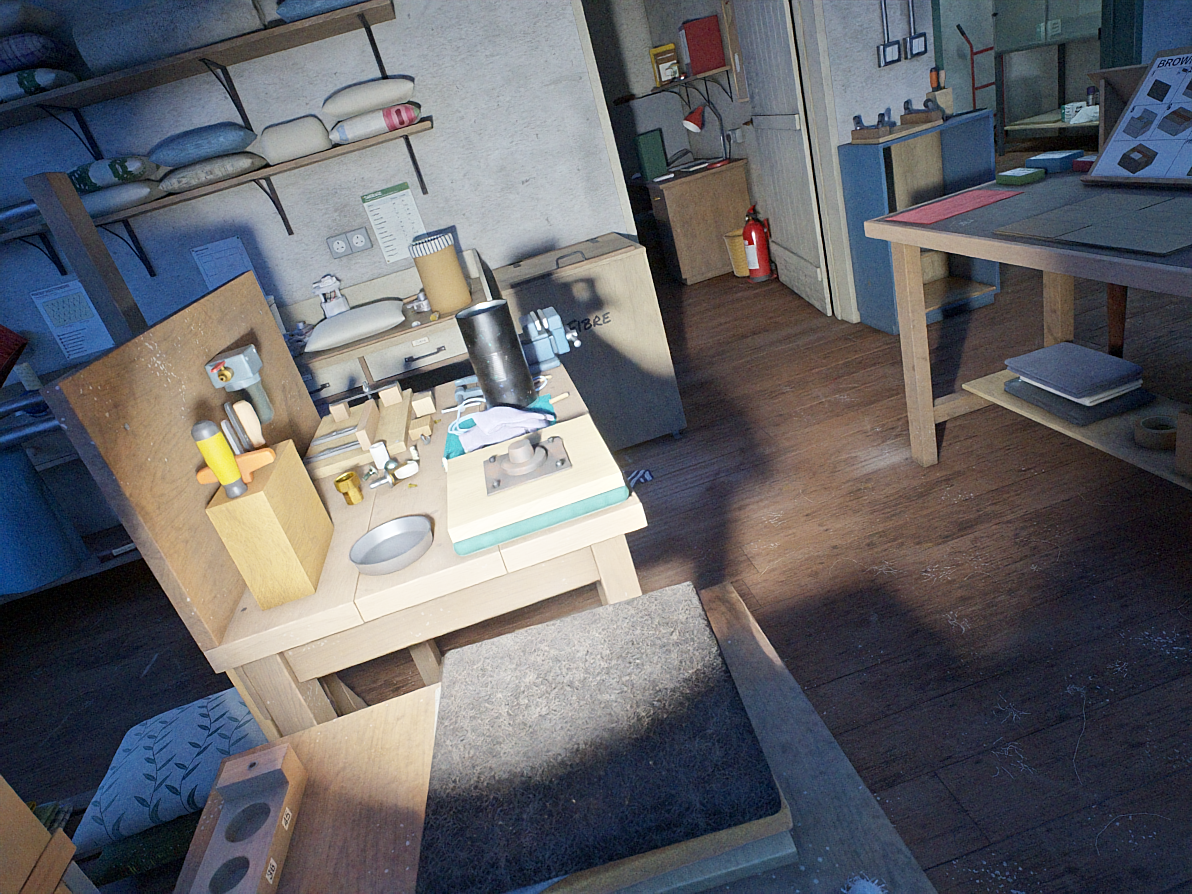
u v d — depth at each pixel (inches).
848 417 113.62
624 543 39.83
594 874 22.44
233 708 62.30
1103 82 82.61
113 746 88.22
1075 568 72.21
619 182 130.87
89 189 107.51
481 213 128.35
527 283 109.23
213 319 48.68
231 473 35.35
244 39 101.47
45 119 111.55
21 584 45.54
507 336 52.30
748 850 22.85
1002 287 145.75
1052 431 95.01
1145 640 62.55
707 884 22.57
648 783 22.99
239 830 29.40
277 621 36.48
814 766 25.57
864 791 24.23
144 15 101.26
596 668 28.37
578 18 120.23
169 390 39.35
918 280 85.42
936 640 68.71
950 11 267.78
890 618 72.84
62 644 115.87
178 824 57.63
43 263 118.44
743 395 132.14
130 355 36.52
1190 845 47.54
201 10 101.91
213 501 36.09
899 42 131.26
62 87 99.56
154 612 117.31
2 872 22.29
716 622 33.67
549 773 24.39
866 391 120.13
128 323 47.34
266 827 28.21
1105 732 56.05
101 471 31.68
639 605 31.18
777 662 30.43
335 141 111.47
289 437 55.88
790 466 104.92
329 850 27.92
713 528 95.84
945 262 148.27
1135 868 47.19
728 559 88.87
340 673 89.19
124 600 124.45
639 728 25.09
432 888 21.80
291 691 39.24
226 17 102.70
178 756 58.54
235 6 102.45
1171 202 61.71
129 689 98.69
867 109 134.50
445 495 44.67
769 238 208.24
